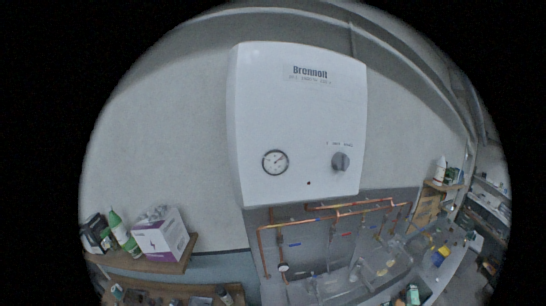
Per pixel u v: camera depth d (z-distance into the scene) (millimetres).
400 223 848
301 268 748
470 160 1133
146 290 514
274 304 647
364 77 192
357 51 290
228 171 430
